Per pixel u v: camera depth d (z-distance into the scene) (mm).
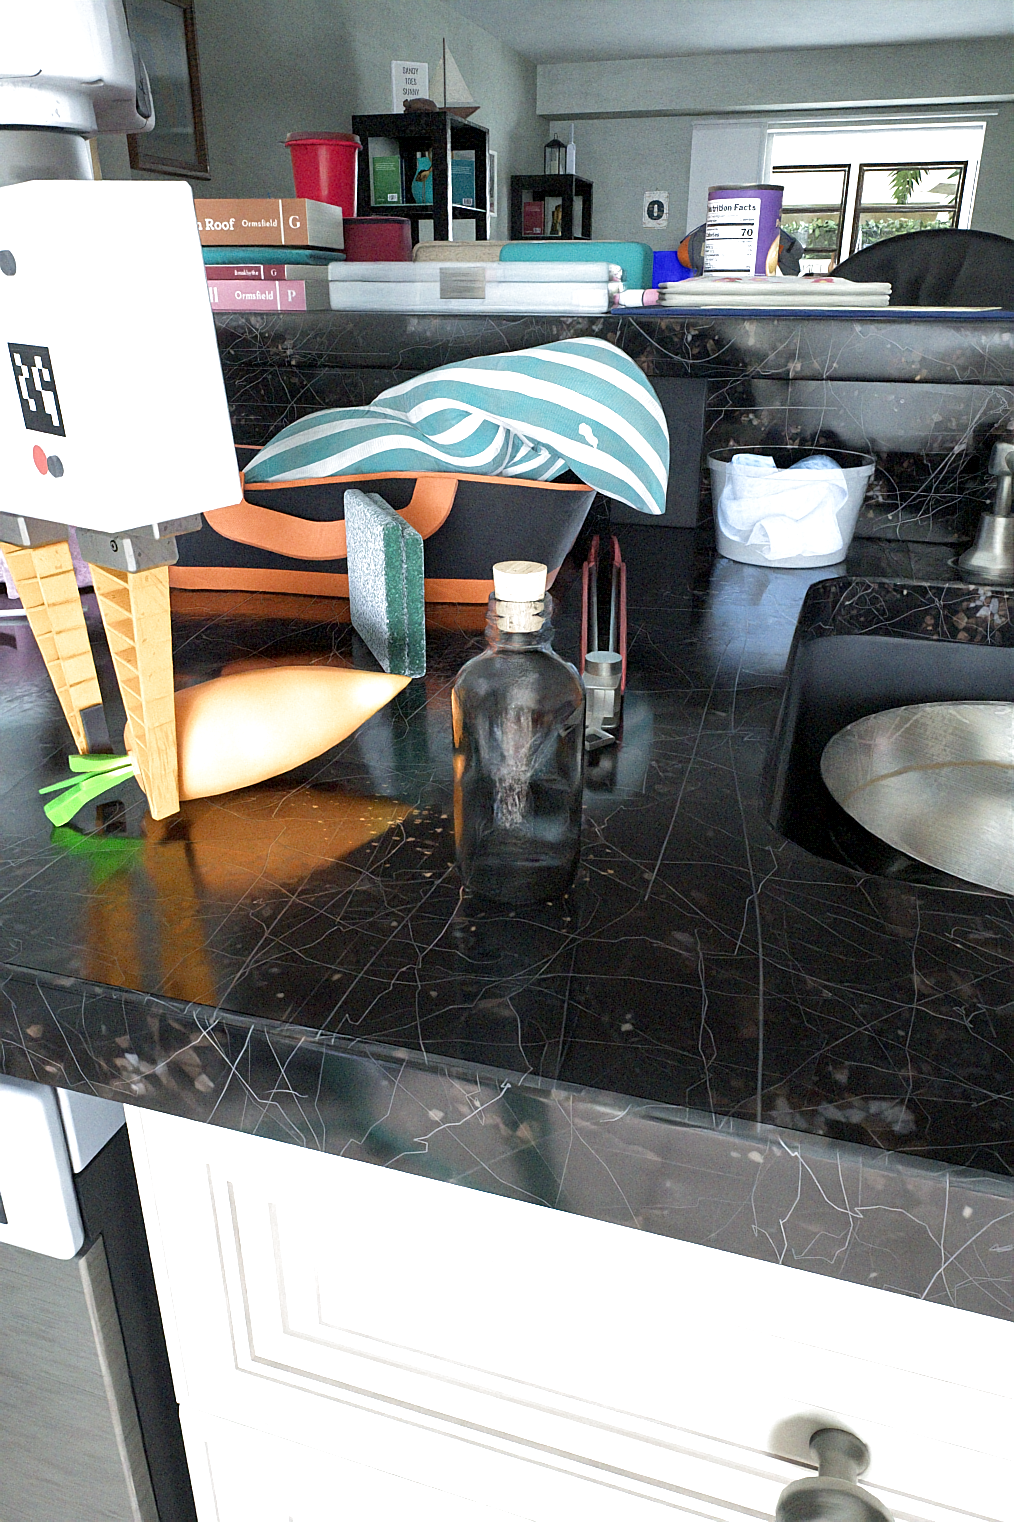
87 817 382
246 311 884
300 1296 357
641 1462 333
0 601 643
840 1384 298
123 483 284
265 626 597
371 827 376
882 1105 249
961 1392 289
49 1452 414
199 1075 288
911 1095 252
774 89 6888
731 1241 254
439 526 614
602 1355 317
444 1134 269
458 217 5389
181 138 3703
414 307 1086
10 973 297
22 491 309
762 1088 254
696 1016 279
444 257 1799
